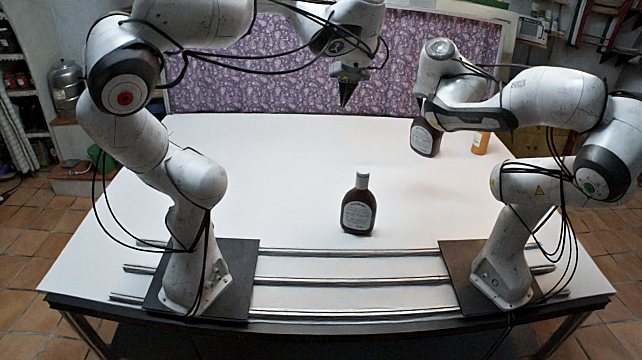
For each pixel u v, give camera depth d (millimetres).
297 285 930
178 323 793
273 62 1759
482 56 1735
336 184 1353
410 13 1628
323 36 611
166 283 792
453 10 1755
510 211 816
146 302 802
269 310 831
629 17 2161
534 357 1171
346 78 813
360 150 1590
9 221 2008
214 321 812
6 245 1812
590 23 2297
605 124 431
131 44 397
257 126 1766
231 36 502
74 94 2198
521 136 2417
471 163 1535
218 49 1716
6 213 2079
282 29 1680
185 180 659
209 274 831
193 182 656
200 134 1675
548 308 836
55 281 832
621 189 396
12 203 2185
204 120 1816
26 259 1733
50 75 2059
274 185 1331
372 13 615
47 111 2192
